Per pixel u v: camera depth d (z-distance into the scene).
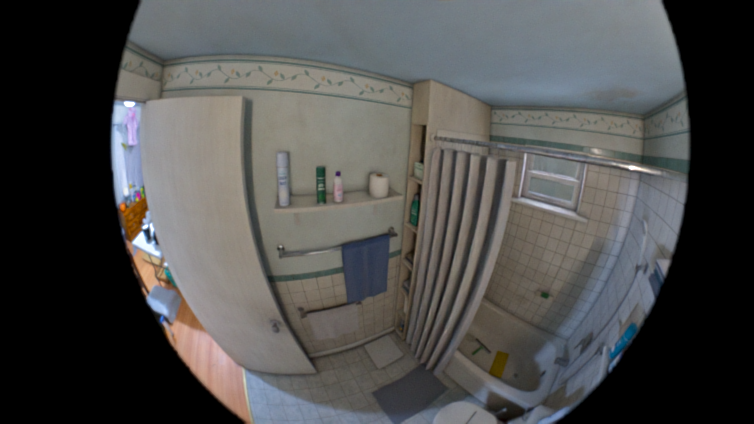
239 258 0.412
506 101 1.171
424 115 1.017
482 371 0.502
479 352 0.830
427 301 0.902
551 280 0.766
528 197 1.177
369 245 0.933
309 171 0.782
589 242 0.565
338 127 0.856
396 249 1.164
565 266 0.696
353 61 0.764
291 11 0.335
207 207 0.339
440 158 0.924
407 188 1.147
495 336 0.947
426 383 0.620
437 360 0.789
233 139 0.416
